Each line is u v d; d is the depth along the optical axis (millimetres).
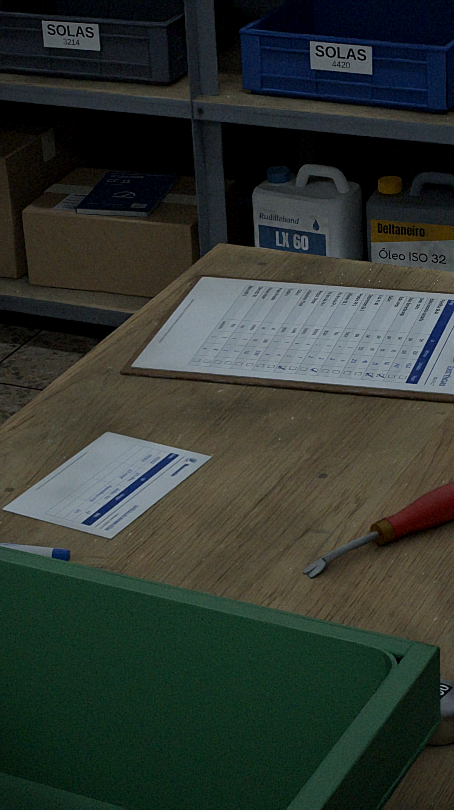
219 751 1179
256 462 1643
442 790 1244
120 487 1615
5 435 1712
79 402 1761
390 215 3644
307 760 1150
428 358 1791
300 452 1654
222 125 4240
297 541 1525
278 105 3564
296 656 1129
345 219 3702
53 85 3745
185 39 3738
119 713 1205
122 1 3982
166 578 1488
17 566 1204
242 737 1167
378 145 4100
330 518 1554
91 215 3911
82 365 1829
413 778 1256
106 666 1198
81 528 1559
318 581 1472
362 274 1983
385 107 3521
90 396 1771
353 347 1821
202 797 1197
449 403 1720
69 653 1208
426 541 1515
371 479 1606
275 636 1131
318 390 1753
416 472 1613
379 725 1038
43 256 3985
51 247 3969
